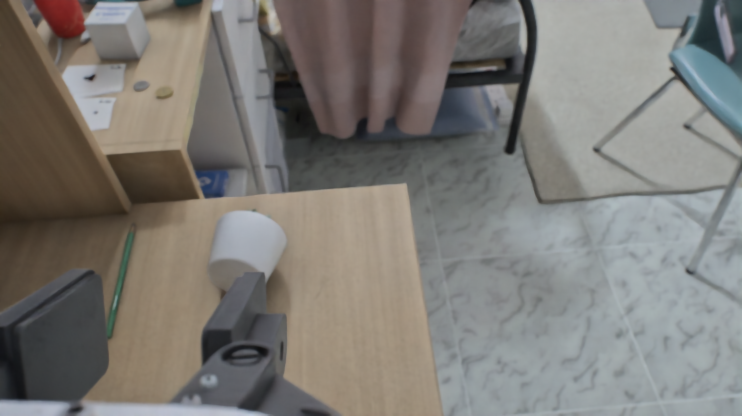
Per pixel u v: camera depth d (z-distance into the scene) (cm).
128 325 61.7
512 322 142.8
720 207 137.5
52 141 62.0
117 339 60.6
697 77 134.7
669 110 194.2
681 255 155.1
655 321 142.0
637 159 179.0
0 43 52.5
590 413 127.3
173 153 71.8
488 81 159.4
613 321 142.3
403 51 148.7
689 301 145.6
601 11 236.7
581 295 147.5
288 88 155.7
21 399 12.1
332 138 189.4
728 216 163.7
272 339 13.0
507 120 189.2
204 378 9.9
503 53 157.9
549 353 137.0
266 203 72.9
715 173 173.8
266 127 134.8
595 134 187.1
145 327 61.5
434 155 183.0
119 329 61.4
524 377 133.2
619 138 185.6
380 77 146.6
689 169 175.4
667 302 145.5
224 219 61.4
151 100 77.9
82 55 85.5
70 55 85.5
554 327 141.6
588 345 138.2
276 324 13.8
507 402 129.4
